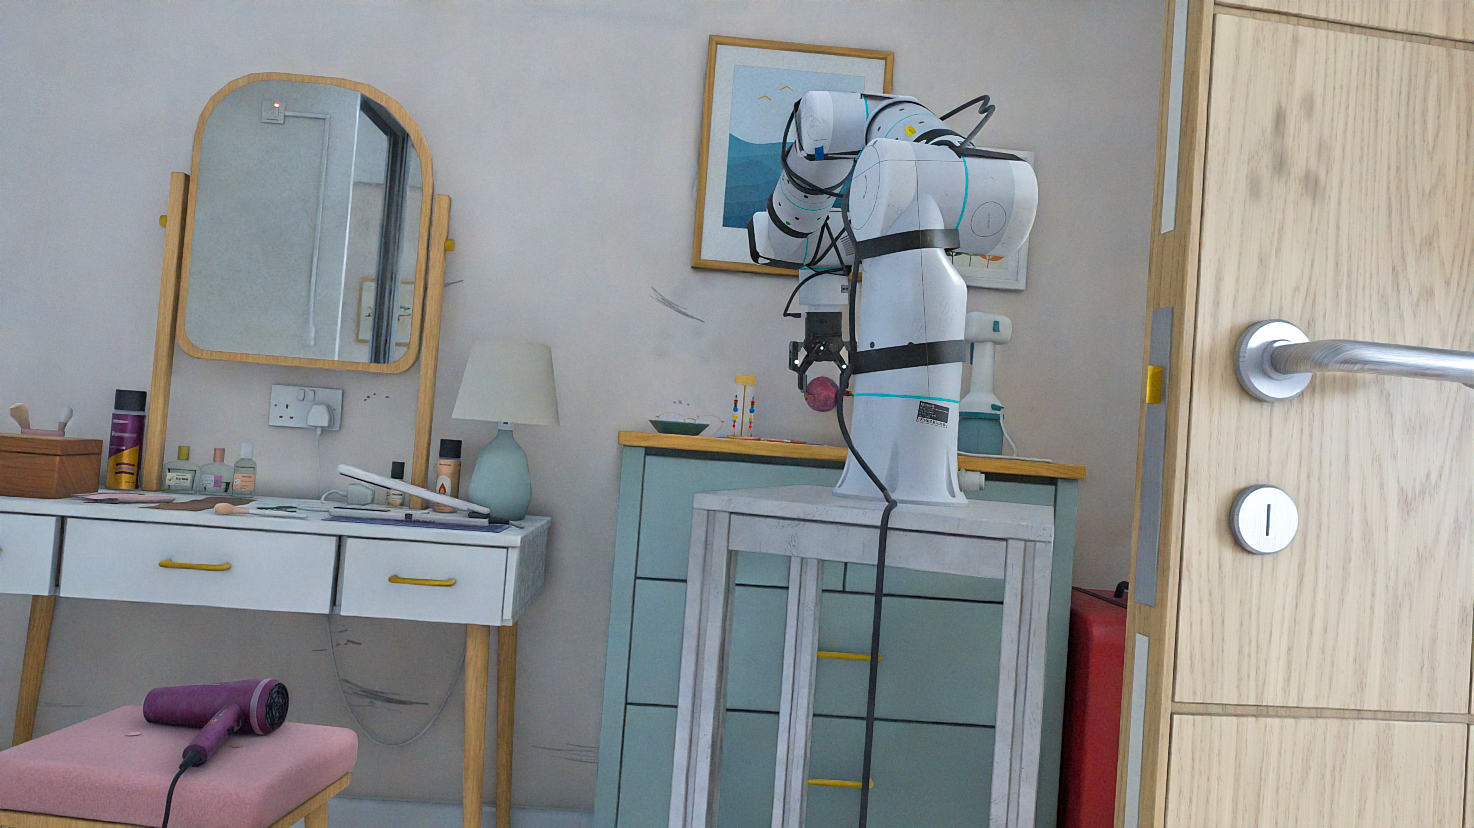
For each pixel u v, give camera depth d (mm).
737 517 1017
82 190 2115
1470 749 656
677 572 1706
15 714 2078
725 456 1735
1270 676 636
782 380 2172
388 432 2130
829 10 2200
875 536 974
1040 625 922
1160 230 665
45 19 2121
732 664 1706
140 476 2103
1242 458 636
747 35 2190
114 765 1340
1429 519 655
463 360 2141
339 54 2147
